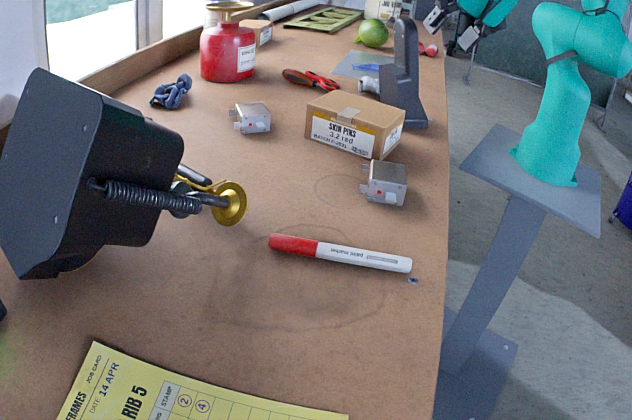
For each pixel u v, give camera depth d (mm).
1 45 468
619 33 546
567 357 1314
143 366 276
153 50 801
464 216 2023
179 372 282
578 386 1196
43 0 569
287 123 639
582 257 1834
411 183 530
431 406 277
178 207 329
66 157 257
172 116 633
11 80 523
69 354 272
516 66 3746
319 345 319
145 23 939
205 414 256
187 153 540
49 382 246
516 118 3376
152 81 769
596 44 579
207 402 264
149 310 325
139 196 286
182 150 340
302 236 425
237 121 614
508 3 496
